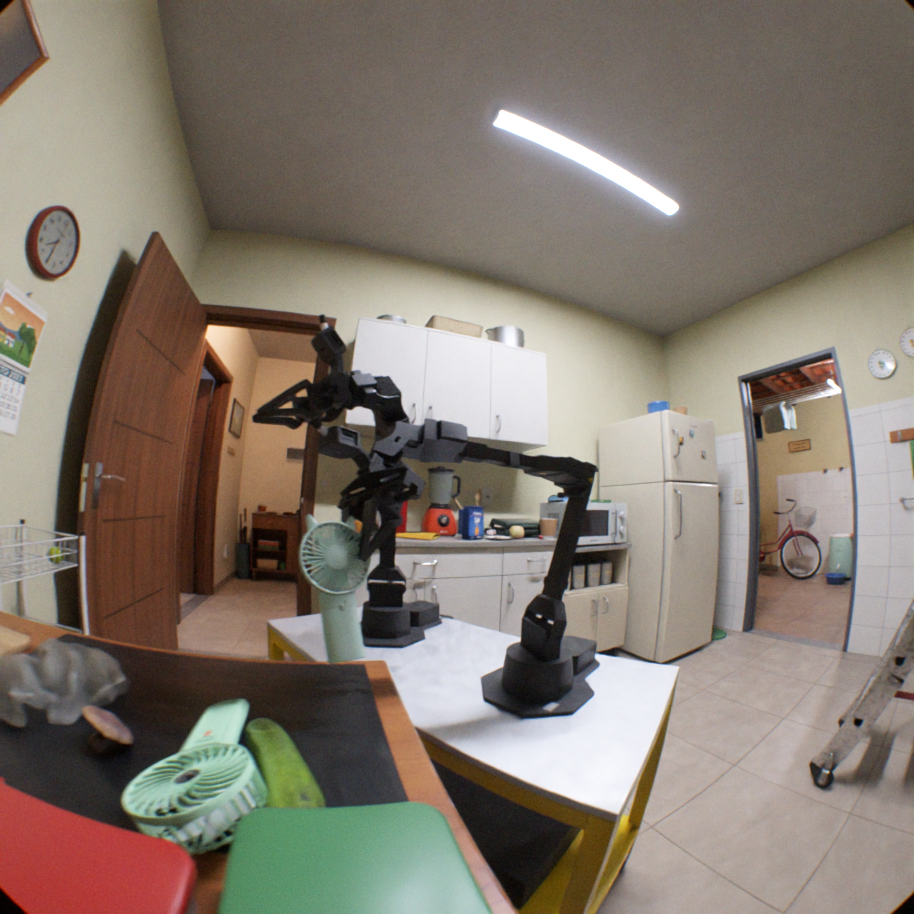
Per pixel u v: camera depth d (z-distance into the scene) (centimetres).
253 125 115.5
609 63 86.7
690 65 76.6
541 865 38.1
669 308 269.8
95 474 91.9
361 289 218.4
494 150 142.6
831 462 343.1
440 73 100.4
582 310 285.8
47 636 29.0
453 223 199.8
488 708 51.2
